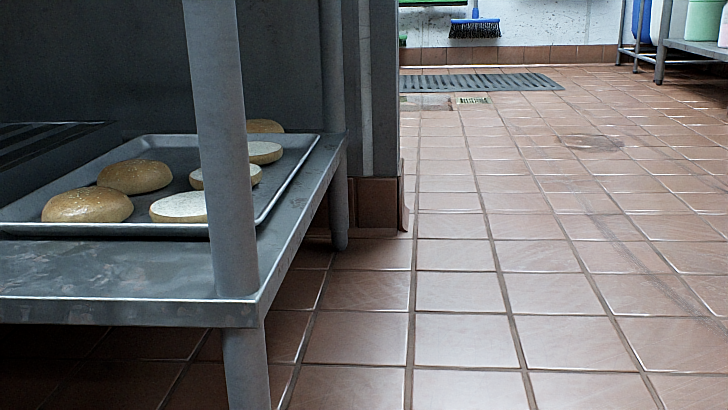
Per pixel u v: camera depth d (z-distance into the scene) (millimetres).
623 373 889
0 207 845
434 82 3443
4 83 1367
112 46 1322
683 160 1903
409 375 897
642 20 3549
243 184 558
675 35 3280
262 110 1340
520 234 1379
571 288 1134
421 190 1690
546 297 1104
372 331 1009
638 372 889
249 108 1341
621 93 3035
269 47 1296
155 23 1299
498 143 2158
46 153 947
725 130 2261
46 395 870
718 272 1179
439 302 1096
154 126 1371
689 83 3272
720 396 832
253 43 1296
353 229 1402
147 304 589
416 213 1526
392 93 1309
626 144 2101
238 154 547
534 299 1099
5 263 673
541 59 4029
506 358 928
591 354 932
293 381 890
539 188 1686
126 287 611
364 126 1338
